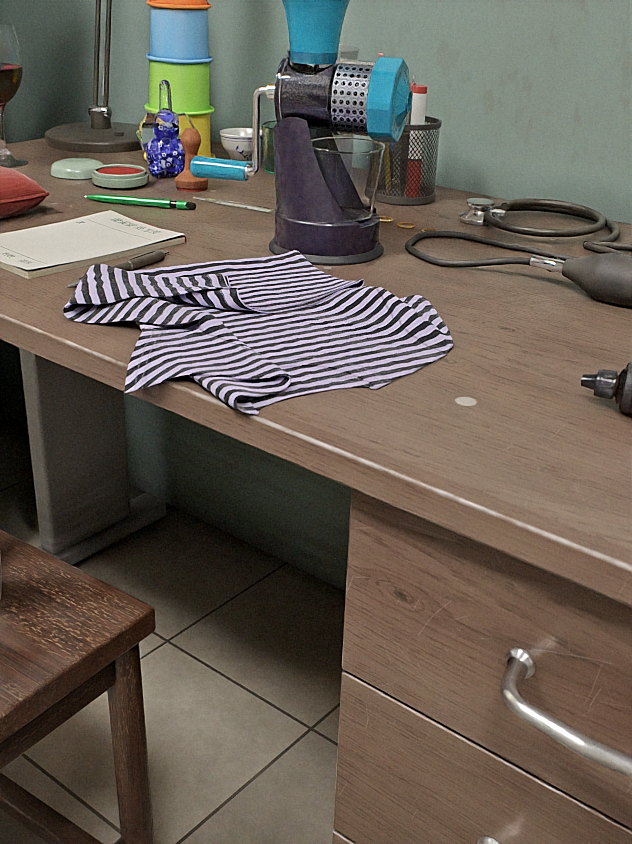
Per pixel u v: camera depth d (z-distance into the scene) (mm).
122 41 1626
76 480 1711
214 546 1840
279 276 940
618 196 1184
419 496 605
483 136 1270
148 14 1569
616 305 911
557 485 604
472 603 634
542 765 642
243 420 685
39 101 1812
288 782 1334
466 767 688
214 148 1511
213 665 1542
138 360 749
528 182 1252
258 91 994
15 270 935
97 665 874
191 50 1330
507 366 772
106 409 1715
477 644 643
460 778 695
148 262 969
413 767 723
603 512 577
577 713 609
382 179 1226
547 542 556
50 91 1783
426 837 741
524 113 1225
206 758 1368
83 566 1769
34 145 1486
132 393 756
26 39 1777
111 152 1455
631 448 652
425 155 1205
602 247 1056
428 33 1271
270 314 851
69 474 1694
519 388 734
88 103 1729
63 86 1756
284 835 1255
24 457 2124
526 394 725
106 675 918
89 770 1341
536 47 1187
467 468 620
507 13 1196
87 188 1252
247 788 1322
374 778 756
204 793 1312
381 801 760
